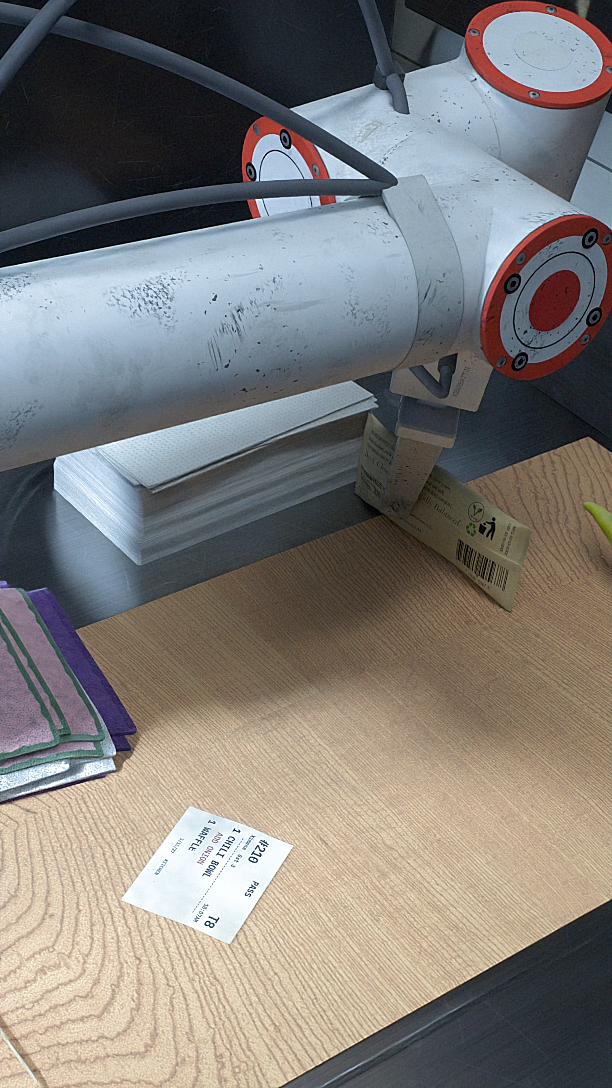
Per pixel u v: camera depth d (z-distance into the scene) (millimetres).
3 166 1173
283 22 1249
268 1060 820
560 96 858
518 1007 857
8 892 892
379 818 952
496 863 931
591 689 1051
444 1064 827
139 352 666
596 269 780
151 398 678
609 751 1008
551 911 907
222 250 697
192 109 1242
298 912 894
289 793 963
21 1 1116
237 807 951
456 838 944
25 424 648
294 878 913
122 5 1162
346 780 974
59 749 950
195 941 875
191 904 892
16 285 654
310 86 1295
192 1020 836
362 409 1174
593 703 1040
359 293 719
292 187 713
